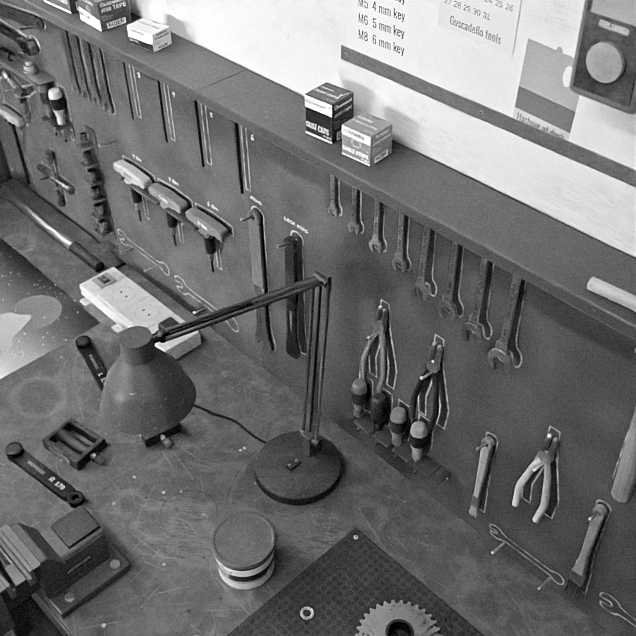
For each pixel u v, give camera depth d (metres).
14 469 1.619
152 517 1.534
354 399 1.519
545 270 0.991
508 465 1.336
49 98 1.861
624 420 1.113
